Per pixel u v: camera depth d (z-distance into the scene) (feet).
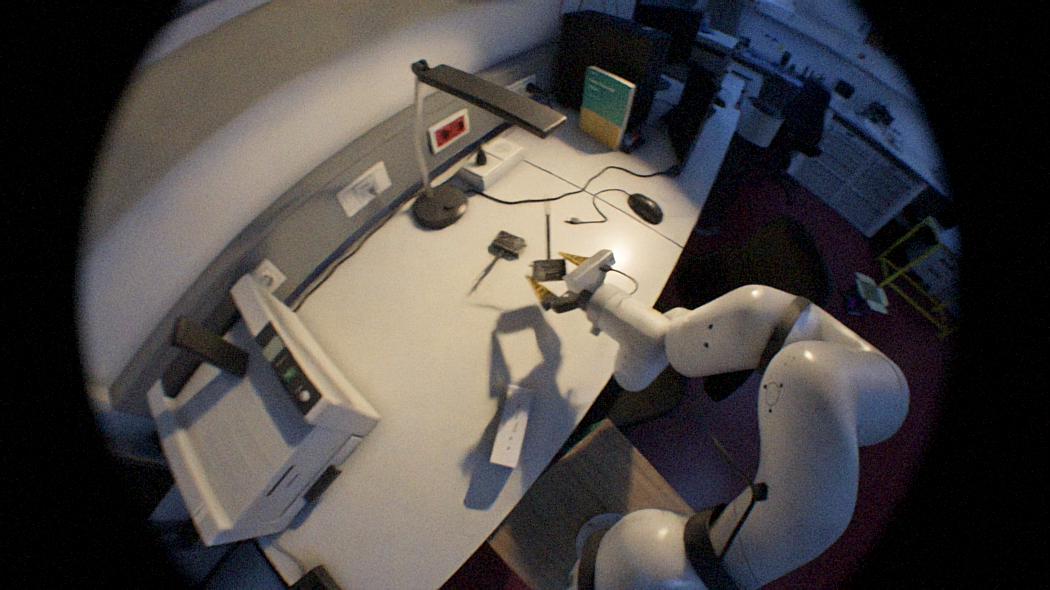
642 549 0.614
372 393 1.892
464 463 1.702
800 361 0.478
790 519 0.394
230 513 0.941
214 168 1.286
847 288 5.789
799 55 6.299
